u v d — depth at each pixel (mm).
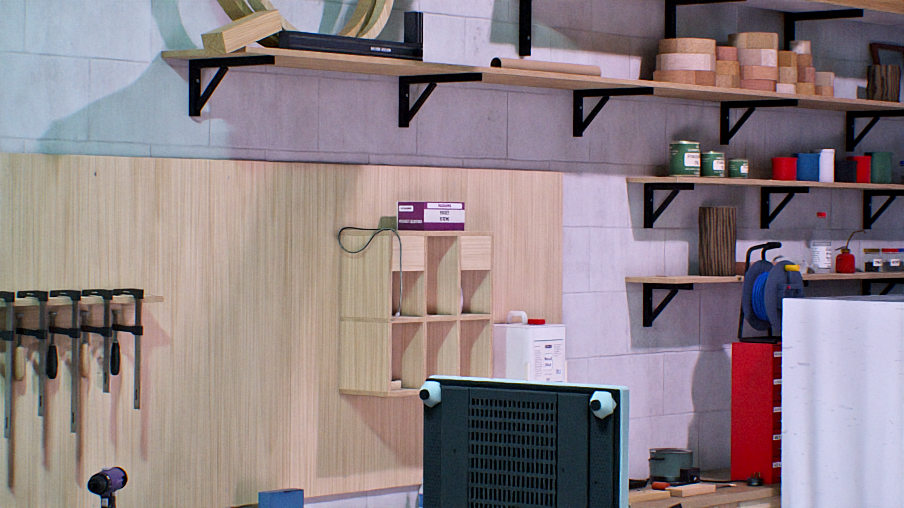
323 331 7064
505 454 4612
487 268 7333
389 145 7303
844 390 7880
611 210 8185
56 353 6227
